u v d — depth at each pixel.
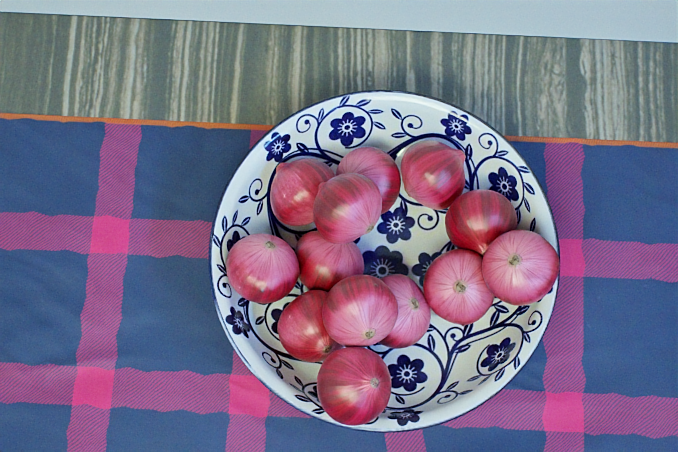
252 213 0.774
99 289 0.788
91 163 0.814
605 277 0.788
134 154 0.816
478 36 0.840
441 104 0.772
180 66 0.835
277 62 0.835
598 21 0.814
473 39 0.839
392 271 0.779
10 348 0.778
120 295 0.787
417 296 0.742
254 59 0.836
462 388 0.735
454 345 0.761
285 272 0.727
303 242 0.750
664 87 0.827
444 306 0.739
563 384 0.767
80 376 0.772
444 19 0.823
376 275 0.779
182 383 0.770
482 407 0.764
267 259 0.725
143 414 0.764
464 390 0.731
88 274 0.791
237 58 0.837
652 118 0.821
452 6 0.805
